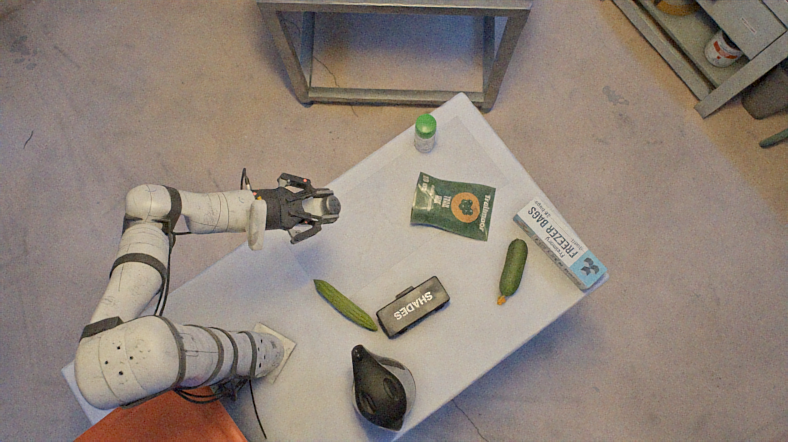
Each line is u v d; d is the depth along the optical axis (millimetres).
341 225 1450
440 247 1439
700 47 2178
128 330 667
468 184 1450
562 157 2249
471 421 2072
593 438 2059
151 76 2322
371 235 1445
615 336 2123
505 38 1720
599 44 2334
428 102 2197
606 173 2236
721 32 2050
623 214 2206
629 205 2212
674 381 2093
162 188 929
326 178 2240
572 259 1366
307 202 1125
